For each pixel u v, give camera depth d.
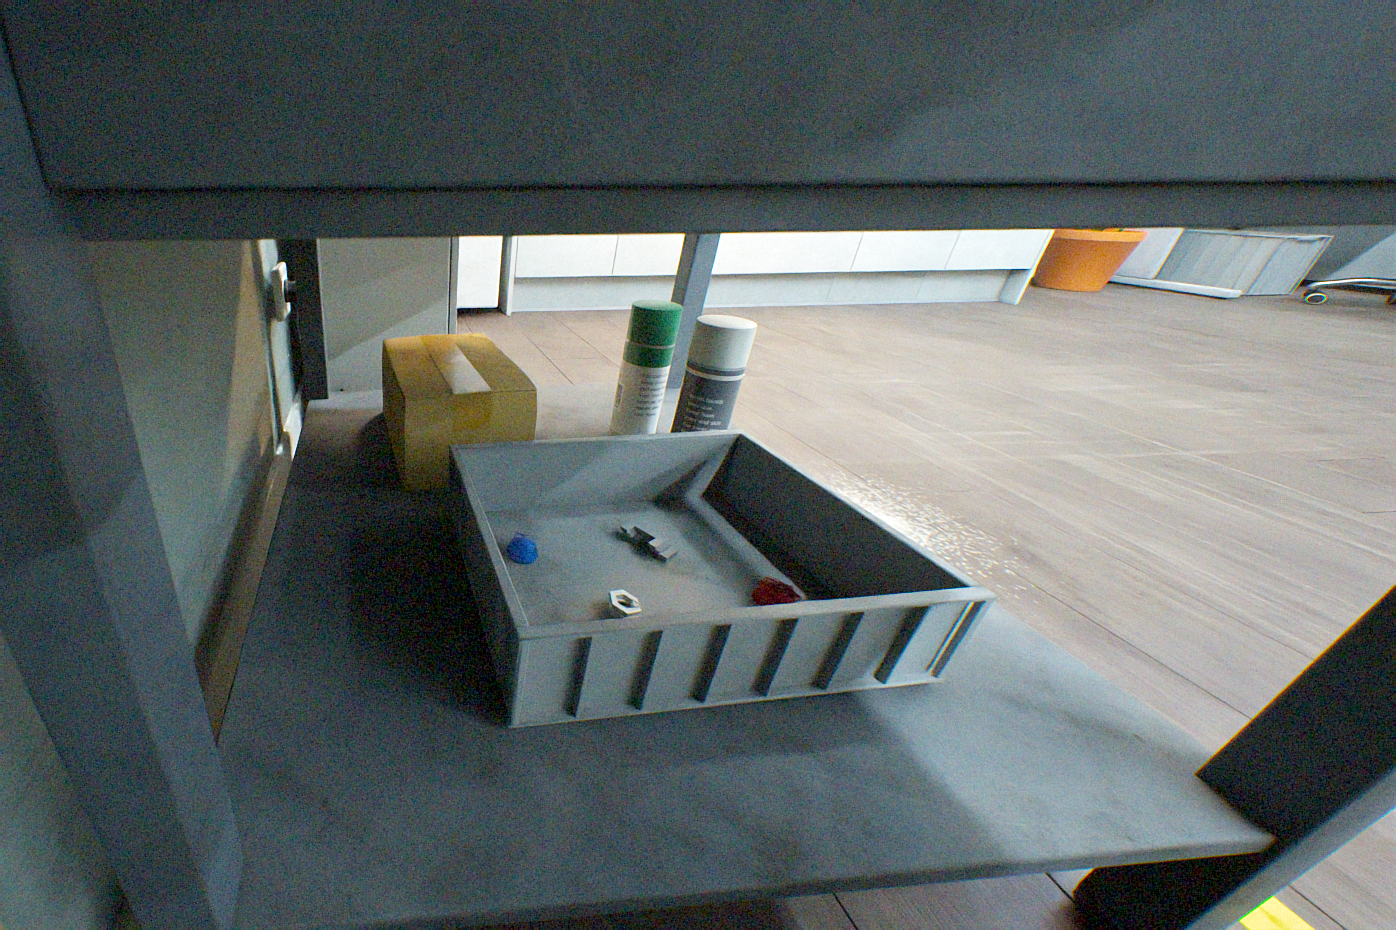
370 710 0.375
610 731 0.360
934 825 0.307
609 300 2.106
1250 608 0.657
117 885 0.331
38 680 0.174
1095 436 1.085
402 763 0.341
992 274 2.173
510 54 0.128
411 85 0.129
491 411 0.606
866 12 0.129
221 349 0.590
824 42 0.131
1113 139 0.147
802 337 1.747
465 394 0.591
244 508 0.667
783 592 0.455
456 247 0.990
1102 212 0.168
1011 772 0.334
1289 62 0.141
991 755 0.344
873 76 0.135
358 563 0.517
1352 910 0.389
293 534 0.559
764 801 0.320
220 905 0.252
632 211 0.157
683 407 0.659
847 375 1.418
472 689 0.390
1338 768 0.282
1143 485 0.915
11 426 0.135
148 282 0.404
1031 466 0.976
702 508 0.584
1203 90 0.143
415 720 0.368
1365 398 1.259
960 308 2.108
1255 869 0.311
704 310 2.098
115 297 0.352
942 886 0.403
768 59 0.132
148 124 0.129
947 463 0.987
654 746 0.351
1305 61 0.141
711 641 0.350
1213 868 0.326
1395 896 0.396
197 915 0.246
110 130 0.129
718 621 0.332
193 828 0.220
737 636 0.351
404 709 0.376
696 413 0.645
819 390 1.321
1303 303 2.159
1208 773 0.327
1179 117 0.145
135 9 0.119
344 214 0.152
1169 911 0.345
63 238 0.141
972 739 0.354
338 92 0.129
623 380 0.736
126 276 0.369
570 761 0.342
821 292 2.154
